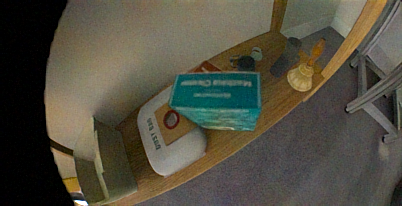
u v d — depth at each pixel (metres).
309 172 0.403
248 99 0.144
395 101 0.393
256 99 0.144
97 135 0.136
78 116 0.128
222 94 0.146
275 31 0.433
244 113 0.159
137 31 0.193
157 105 0.278
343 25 0.727
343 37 0.787
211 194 0.371
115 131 0.237
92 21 0.072
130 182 0.182
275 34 0.438
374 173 0.341
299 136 0.470
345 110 0.501
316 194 0.356
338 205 0.310
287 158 0.434
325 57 0.661
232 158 0.437
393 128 0.313
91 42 0.100
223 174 0.409
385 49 0.510
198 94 0.146
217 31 0.363
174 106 0.144
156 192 0.206
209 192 0.374
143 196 0.191
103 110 0.230
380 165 0.352
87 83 0.137
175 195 0.353
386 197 0.218
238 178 0.403
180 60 0.360
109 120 0.273
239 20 0.376
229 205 0.353
